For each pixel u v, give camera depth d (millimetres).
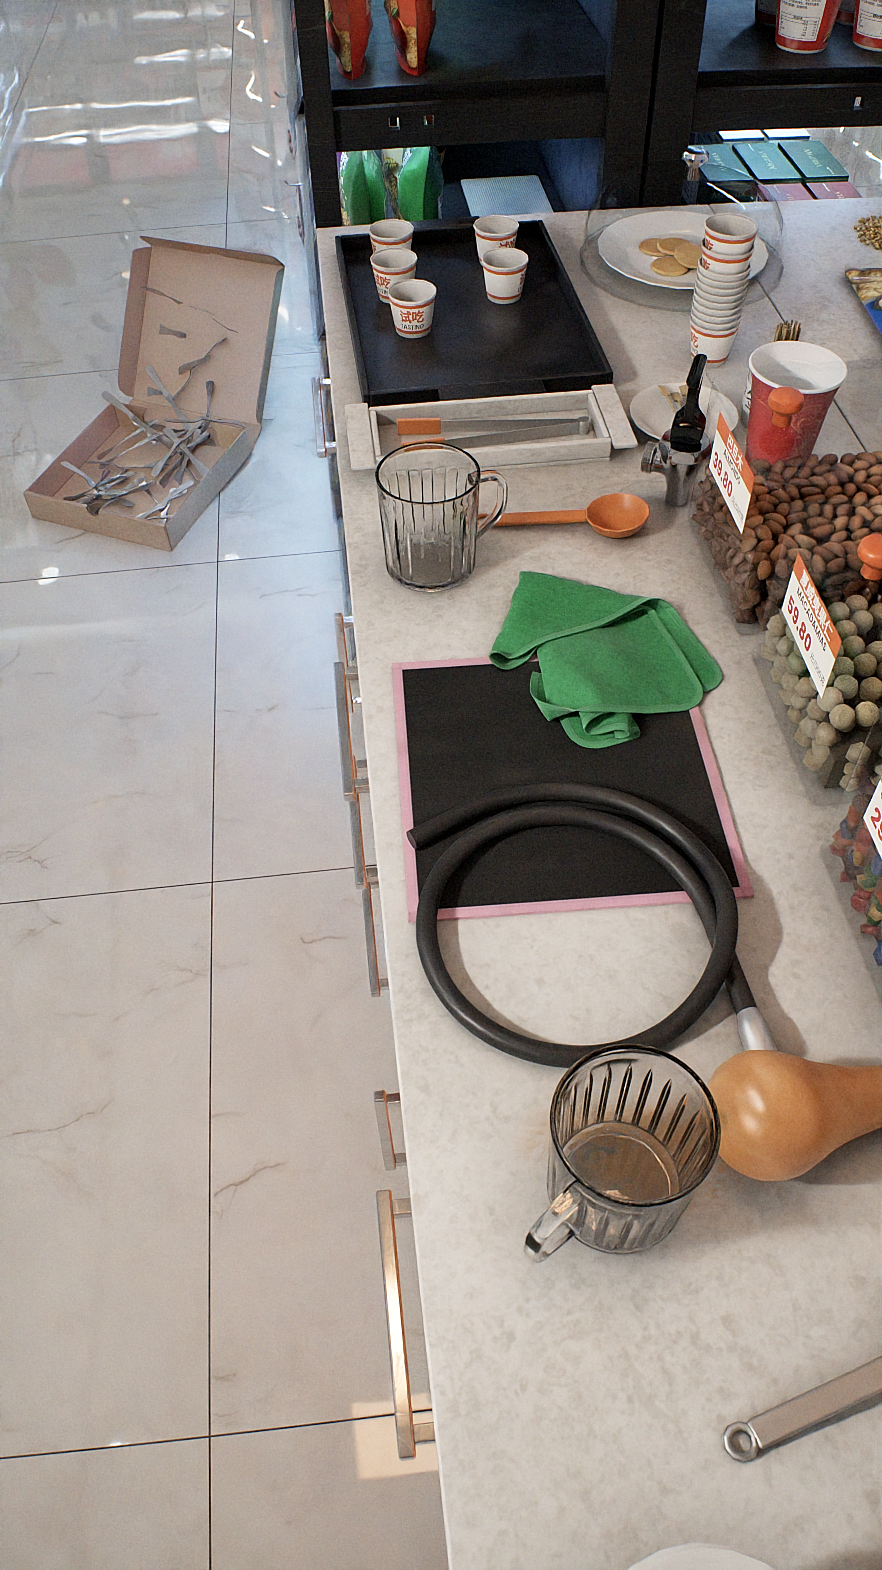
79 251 3183
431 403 1019
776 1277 557
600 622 844
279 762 1936
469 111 1244
